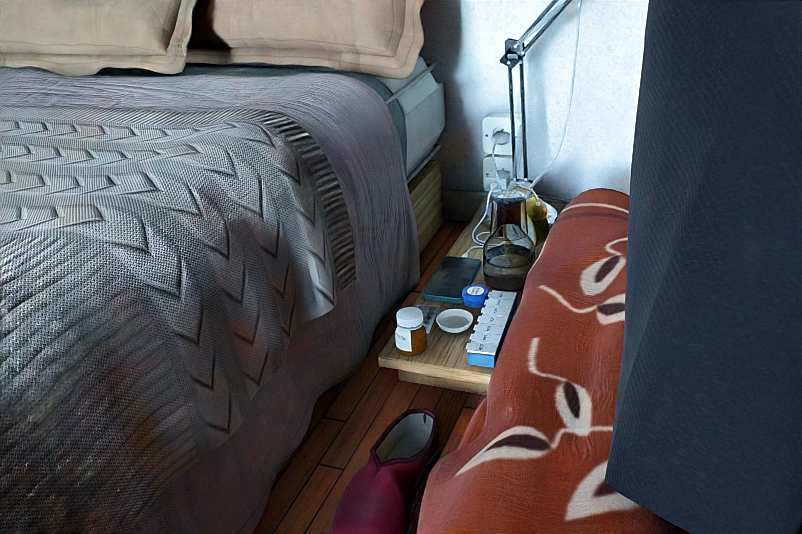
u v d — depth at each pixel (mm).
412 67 1359
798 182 177
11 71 1505
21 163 975
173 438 769
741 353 198
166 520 801
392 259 1303
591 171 1622
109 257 732
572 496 763
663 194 214
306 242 984
